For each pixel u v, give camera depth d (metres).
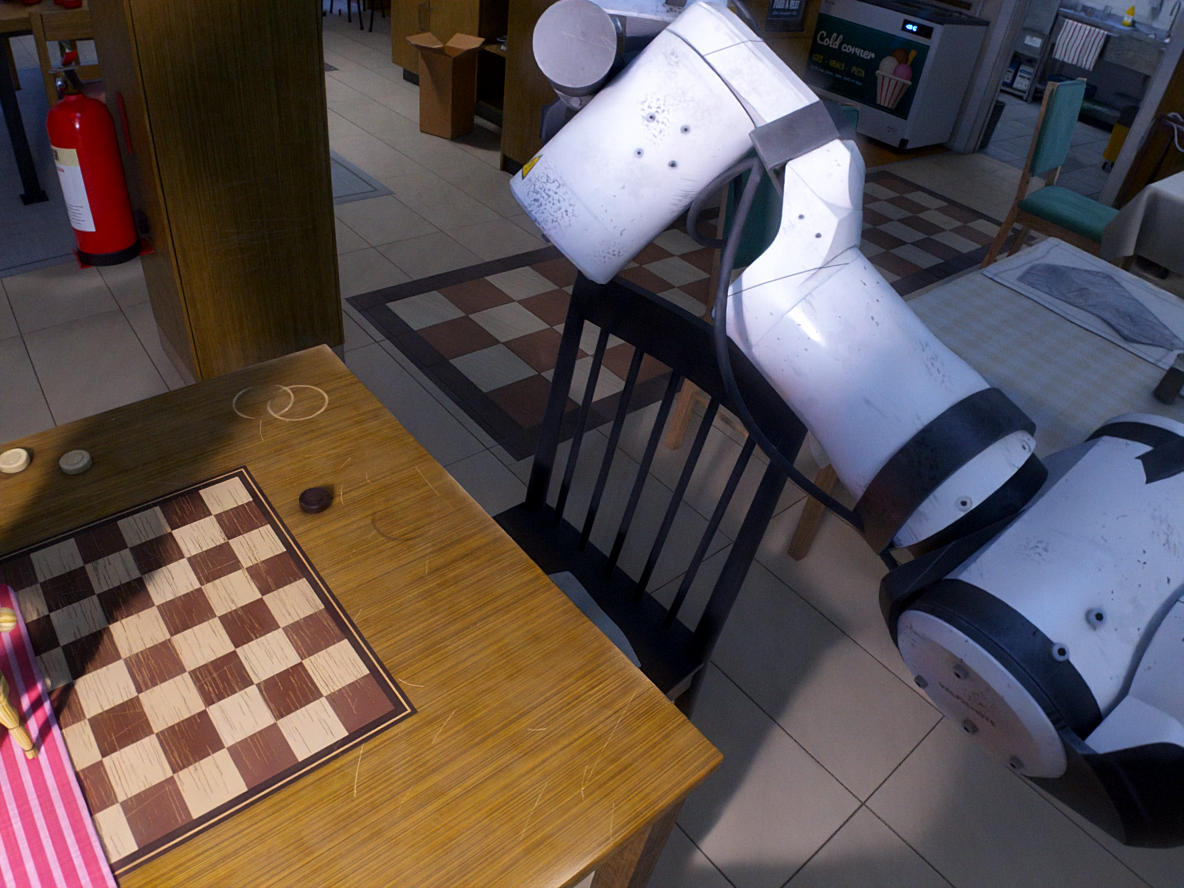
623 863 0.758
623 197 0.323
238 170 1.742
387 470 0.880
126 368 2.177
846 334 0.295
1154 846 0.234
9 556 0.716
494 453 2.069
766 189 1.726
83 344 2.245
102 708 0.610
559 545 1.211
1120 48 6.195
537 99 3.315
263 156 1.763
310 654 0.680
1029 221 2.897
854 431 0.300
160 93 1.538
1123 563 0.242
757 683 1.591
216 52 1.565
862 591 1.826
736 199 0.398
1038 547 0.257
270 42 1.626
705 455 2.165
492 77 4.190
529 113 3.390
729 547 1.894
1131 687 0.232
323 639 0.694
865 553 1.929
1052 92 2.646
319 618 0.711
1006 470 0.280
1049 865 1.322
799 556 1.870
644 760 0.638
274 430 0.911
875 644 1.703
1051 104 2.666
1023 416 0.286
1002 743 0.262
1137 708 0.227
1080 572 0.244
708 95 0.307
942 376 0.290
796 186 0.296
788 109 0.295
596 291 1.035
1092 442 0.284
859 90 4.820
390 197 3.321
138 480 0.820
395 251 2.922
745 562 0.969
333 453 0.892
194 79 1.567
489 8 3.938
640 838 0.707
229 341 1.970
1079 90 2.822
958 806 1.408
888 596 0.292
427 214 3.220
